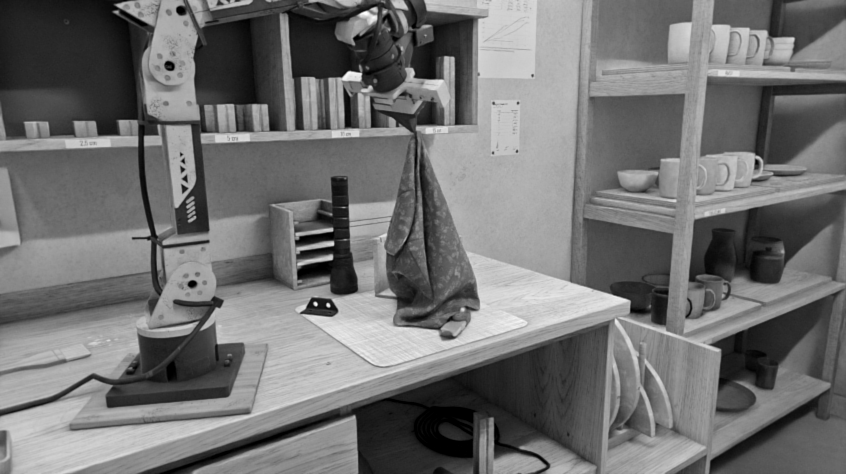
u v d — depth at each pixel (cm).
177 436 65.8
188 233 72.4
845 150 220.6
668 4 191.2
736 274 224.9
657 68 158.2
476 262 137.7
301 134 110.2
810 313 238.2
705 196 168.0
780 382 227.9
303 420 77.5
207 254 73.9
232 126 105.9
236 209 122.7
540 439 129.2
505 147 162.0
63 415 70.7
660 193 167.1
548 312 103.6
